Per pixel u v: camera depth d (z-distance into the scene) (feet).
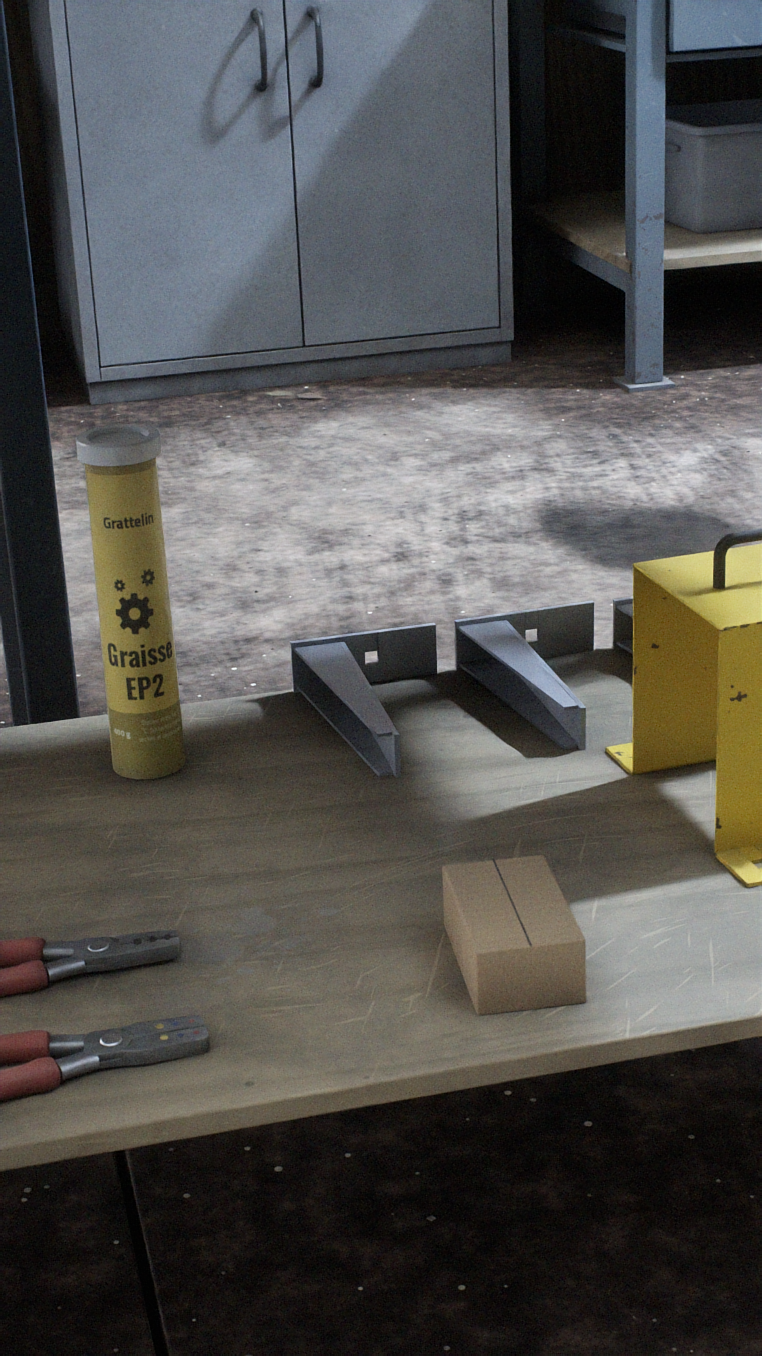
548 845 4.179
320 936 3.878
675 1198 4.650
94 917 3.985
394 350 11.642
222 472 10.072
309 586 8.505
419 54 11.071
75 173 10.872
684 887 3.992
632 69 10.575
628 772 4.478
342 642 4.948
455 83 11.173
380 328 11.576
